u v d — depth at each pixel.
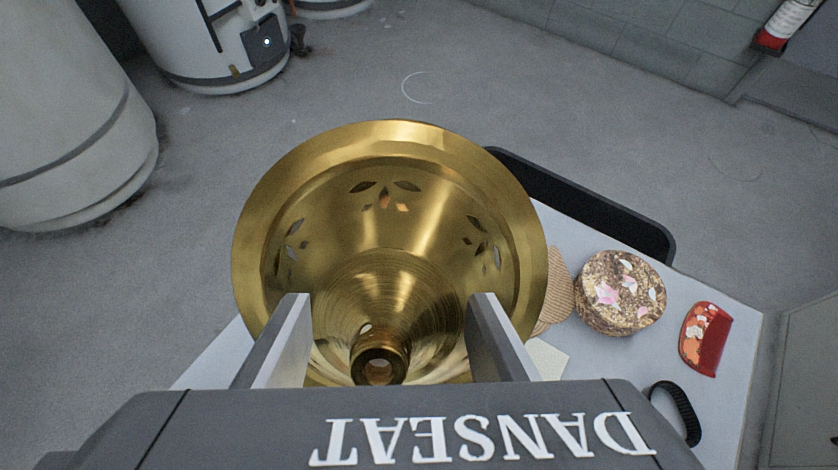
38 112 1.166
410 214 0.144
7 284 1.380
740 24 1.839
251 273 0.172
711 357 0.488
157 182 1.636
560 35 2.322
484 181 0.166
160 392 0.070
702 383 0.474
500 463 0.061
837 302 1.264
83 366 1.257
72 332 1.309
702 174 1.829
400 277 0.133
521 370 0.097
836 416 1.062
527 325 0.185
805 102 1.991
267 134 1.805
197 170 1.679
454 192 0.155
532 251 0.175
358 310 0.127
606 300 0.474
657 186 1.776
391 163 0.156
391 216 0.143
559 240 0.566
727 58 1.965
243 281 0.173
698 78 2.100
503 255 0.162
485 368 0.113
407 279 0.133
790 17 1.638
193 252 1.483
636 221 0.926
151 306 1.369
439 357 0.145
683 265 1.573
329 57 2.111
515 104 2.000
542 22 2.321
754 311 0.526
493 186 0.167
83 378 1.239
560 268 0.531
